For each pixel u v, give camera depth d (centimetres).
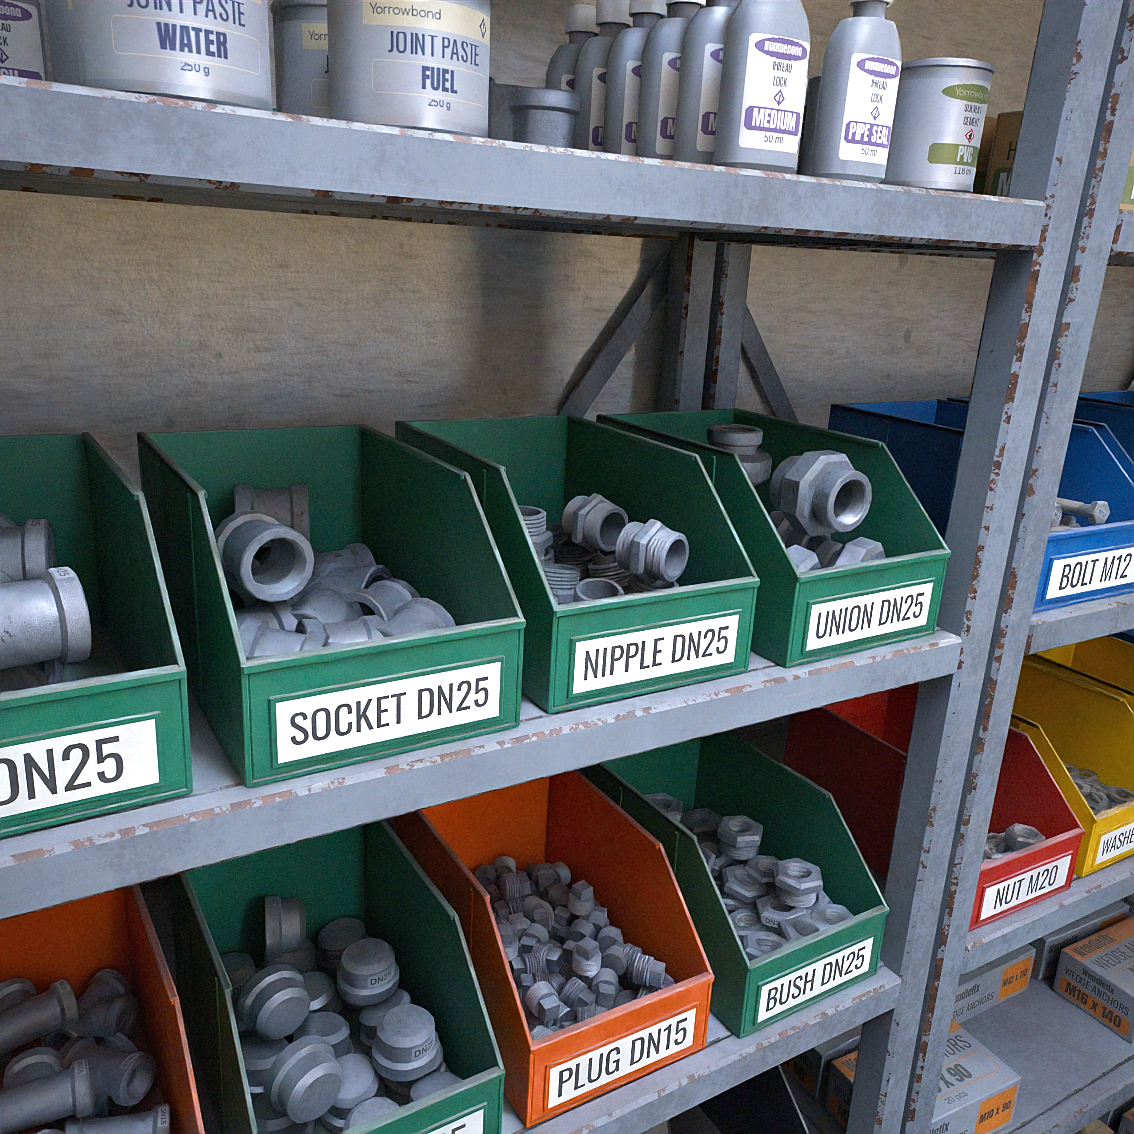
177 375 79.3
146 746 45.6
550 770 56.5
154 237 75.7
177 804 46.8
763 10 53.1
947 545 74.3
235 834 47.3
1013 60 117.4
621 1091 70.1
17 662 44.0
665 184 49.5
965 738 77.7
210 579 49.8
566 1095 67.6
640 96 61.3
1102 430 91.1
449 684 52.4
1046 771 96.6
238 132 38.9
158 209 75.3
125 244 74.9
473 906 70.5
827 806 85.1
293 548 57.9
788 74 54.6
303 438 69.0
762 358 109.1
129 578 54.6
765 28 53.2
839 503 72.1
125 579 55.8
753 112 54.4
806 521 70.4
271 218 79.6
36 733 43.0
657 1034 70.7
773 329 110.0
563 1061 66.5
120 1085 62.4
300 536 56.5
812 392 115.8
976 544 72.2
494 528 61.0
